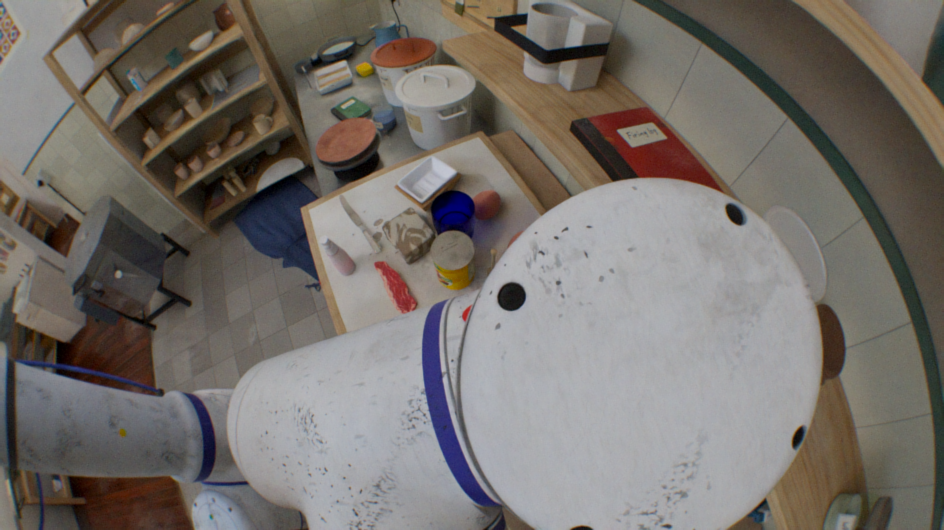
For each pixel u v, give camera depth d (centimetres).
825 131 18.0
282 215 177.3
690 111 35.4
